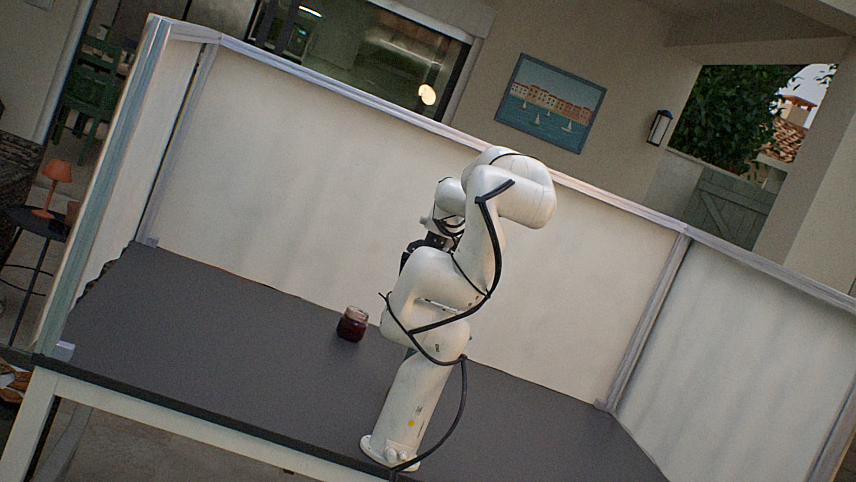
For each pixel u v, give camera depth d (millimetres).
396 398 1899
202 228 2823
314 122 2809
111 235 2289
